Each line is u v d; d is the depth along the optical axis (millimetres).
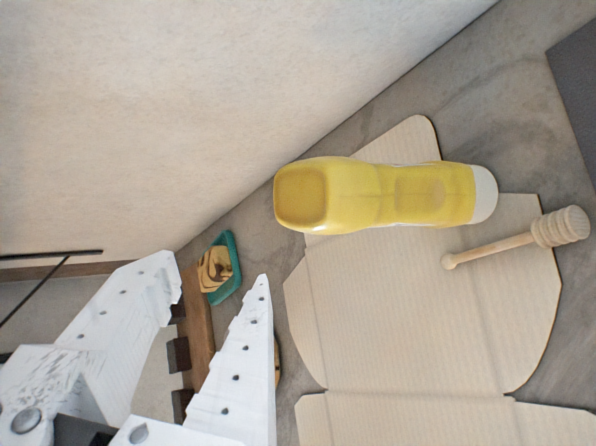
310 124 490
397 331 432
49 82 346
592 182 283
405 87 417
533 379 325
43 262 897
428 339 401
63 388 115
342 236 498
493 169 345
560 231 284
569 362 303
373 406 465
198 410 118
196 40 326
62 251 838
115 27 300
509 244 322
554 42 304
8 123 392
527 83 320
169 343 912
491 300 347
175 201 666
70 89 359
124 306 149
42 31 293
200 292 838
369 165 267
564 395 307
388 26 347
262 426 114
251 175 613
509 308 335
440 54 382
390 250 436
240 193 679
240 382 125
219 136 482
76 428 114
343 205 257
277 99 427
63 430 113
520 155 327
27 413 107
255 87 400
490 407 351
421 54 392
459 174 302
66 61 325
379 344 454
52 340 1052
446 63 378
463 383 371
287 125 483
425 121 394
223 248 744
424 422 408
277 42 344
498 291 342
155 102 397
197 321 857
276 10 310
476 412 362
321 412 544
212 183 618
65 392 116
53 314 1065
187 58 345
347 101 453
